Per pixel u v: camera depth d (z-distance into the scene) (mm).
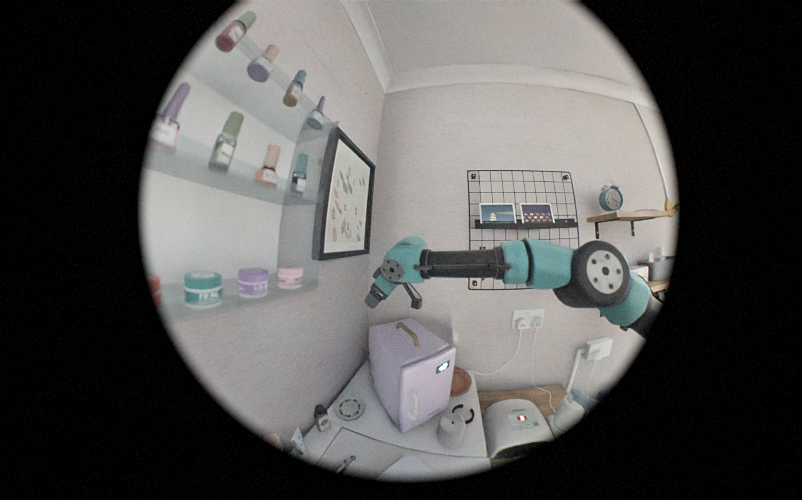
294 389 247
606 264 155
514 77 695
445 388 341
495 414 310
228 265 186
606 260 157
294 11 223
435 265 287
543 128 635
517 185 630
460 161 707
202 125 136
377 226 745
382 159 801
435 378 328
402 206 734
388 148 805
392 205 746
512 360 500
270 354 225
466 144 714
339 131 456
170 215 106
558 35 411
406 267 300
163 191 96
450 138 737
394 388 309
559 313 491
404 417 263
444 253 301
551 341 473
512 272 232
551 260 205
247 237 225
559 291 220
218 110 154
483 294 591
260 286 157
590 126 568
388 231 729
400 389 288
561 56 505
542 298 525
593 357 356
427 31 550
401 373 294
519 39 502
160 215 93
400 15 477
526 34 467
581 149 571
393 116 837
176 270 107
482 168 678
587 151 560
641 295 109
